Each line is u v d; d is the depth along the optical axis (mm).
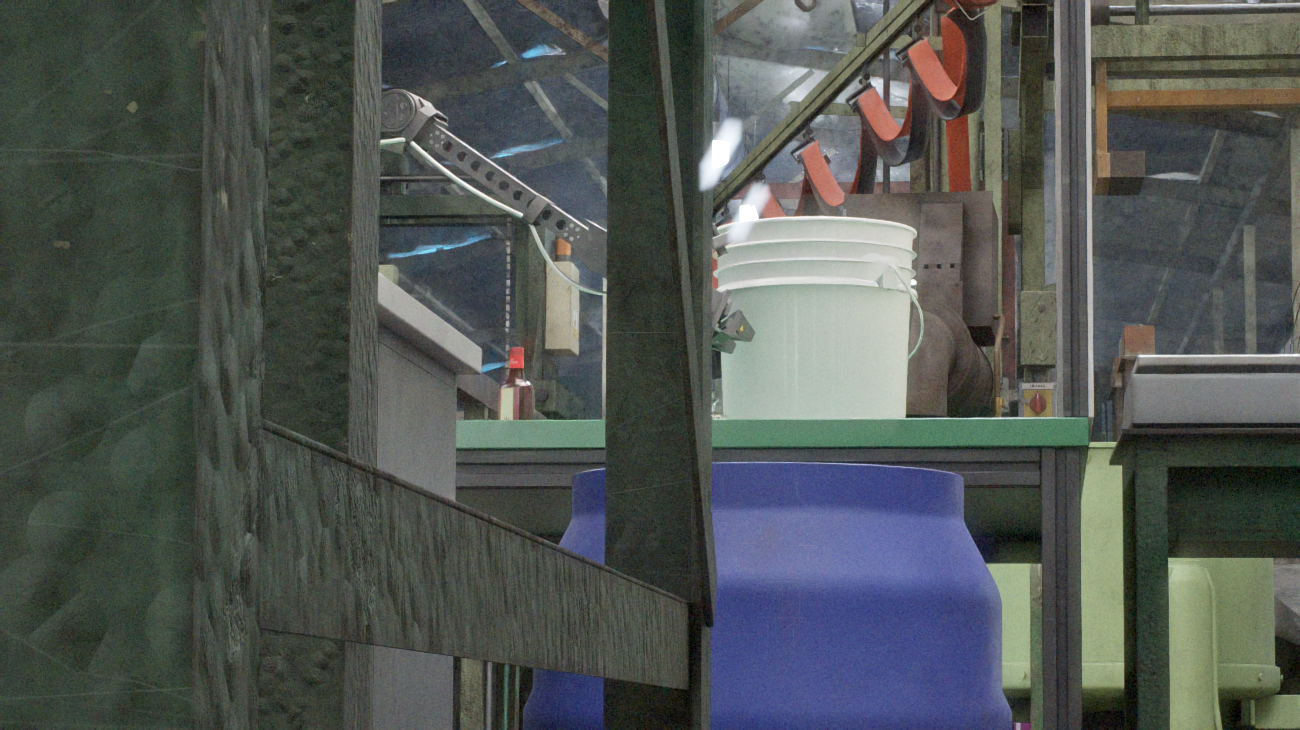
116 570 441
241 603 467
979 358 8761
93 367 444
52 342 445
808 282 4746
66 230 447
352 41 1747
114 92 448
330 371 1729
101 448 443
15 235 448
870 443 3913
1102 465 7636
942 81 8954
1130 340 9198
